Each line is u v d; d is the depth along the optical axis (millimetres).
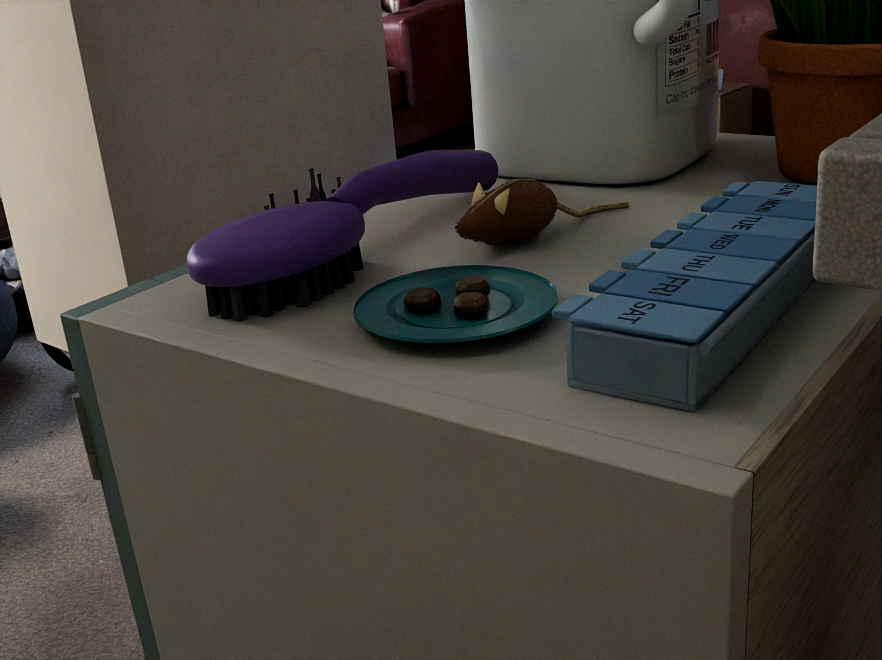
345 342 433
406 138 4116
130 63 1874
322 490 419
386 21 4037
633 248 516
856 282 274
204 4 1975
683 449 326
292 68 2179
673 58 602
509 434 346
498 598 377
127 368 478
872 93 551
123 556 555
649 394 364
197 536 494
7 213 2181
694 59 626
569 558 348
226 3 2015
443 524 381
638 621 339
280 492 438
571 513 340
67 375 2521
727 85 3803
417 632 415
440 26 4154
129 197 1926
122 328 471
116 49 1846
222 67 2037
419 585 403
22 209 2131
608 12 584
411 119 4123
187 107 1990
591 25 591
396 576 410
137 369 473
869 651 519
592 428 344
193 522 492
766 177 620
